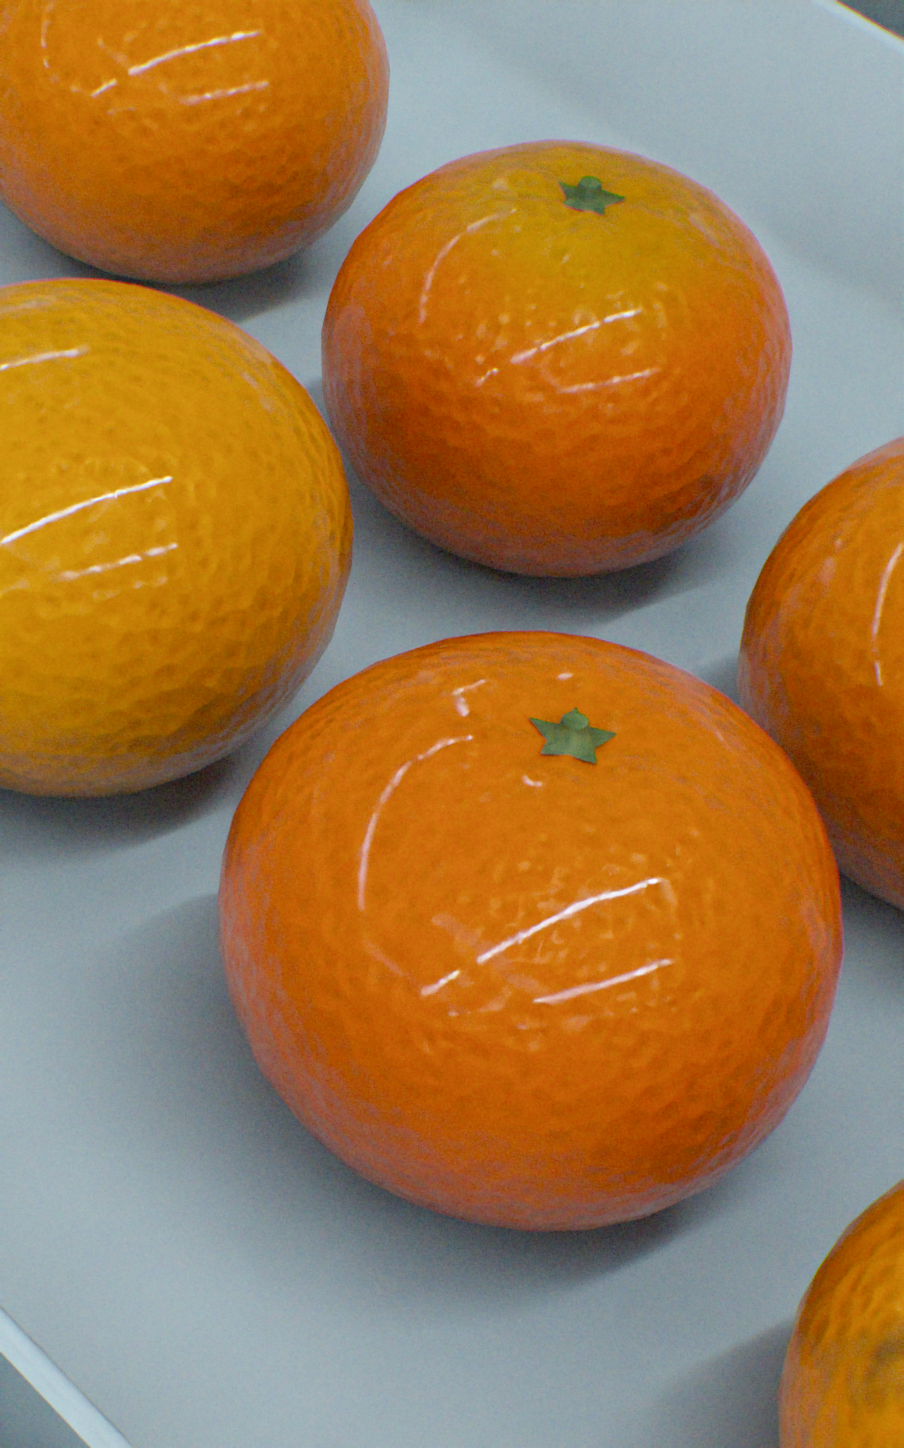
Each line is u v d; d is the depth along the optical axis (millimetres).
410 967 319
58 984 372
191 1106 360
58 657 359
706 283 407
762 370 411
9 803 393
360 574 432
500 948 316
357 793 327
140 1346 335
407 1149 326
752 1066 325
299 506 370
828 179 485
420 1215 352
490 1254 349
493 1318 343
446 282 404
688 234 409
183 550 360
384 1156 329
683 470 407
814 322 486
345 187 458
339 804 328
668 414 402
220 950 346
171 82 440
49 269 476
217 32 441
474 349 401
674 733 331
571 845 319
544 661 338
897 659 362
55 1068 362
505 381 401
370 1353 338
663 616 432
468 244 405
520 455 403
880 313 482
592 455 402
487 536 413
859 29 474
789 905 327
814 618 370
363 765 329
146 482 359
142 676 362
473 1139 322
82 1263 343
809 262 490
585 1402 336
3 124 451
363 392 412
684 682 341
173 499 360
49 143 447
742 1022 322
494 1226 352
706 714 336
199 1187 352
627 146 509
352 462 423
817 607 370
